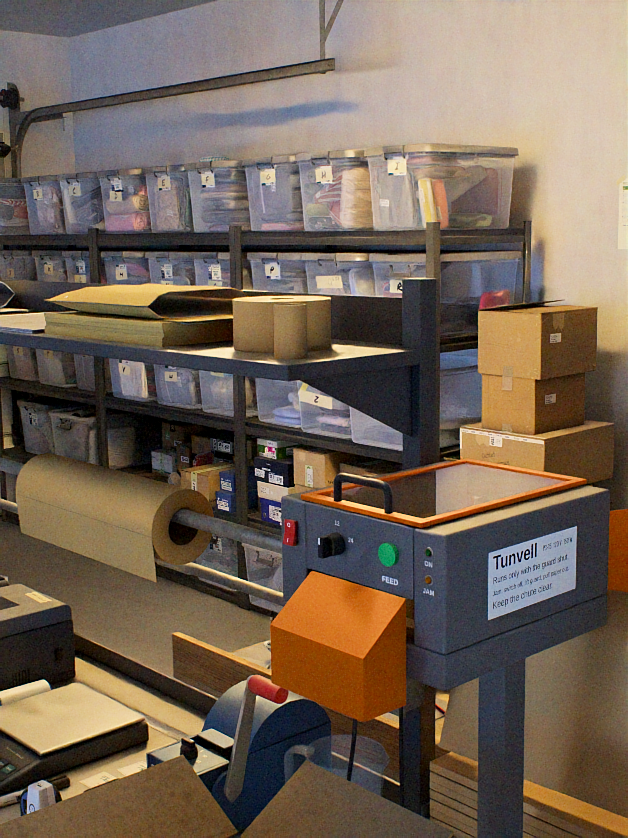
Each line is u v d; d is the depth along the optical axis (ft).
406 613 4.439
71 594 19.358
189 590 19.477
